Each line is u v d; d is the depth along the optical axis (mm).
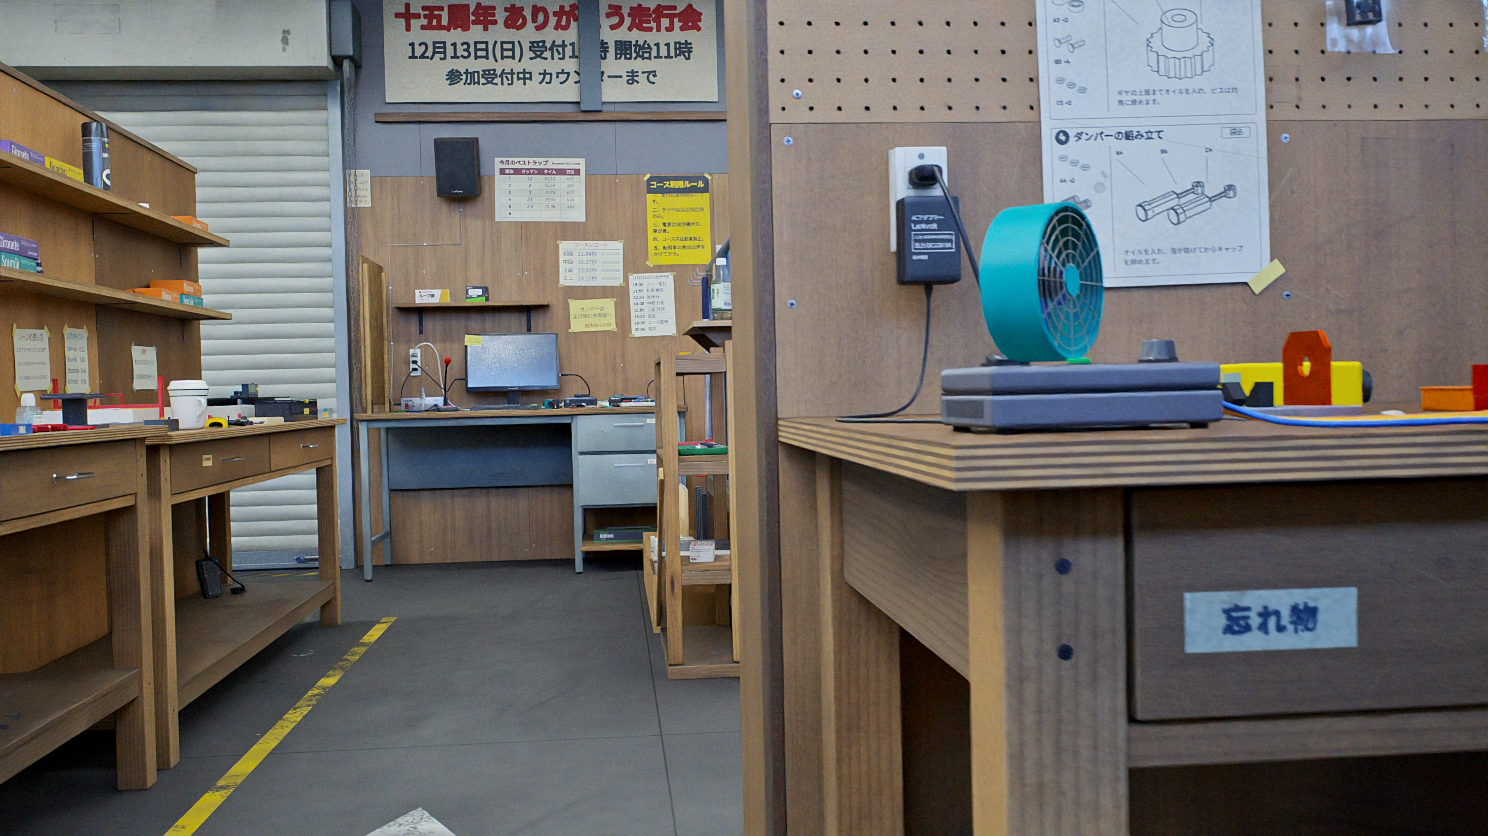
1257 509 638
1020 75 1220
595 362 6456
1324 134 1249
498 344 6311
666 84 6439
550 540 6454
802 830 1216
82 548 3633
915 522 856
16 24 5842
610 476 5892
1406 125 1256
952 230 1156
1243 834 1256
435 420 5833
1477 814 1277
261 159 6240
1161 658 635
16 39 5843
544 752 2983
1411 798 1271
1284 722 648
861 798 1138
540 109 6407
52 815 2610
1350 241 1253
